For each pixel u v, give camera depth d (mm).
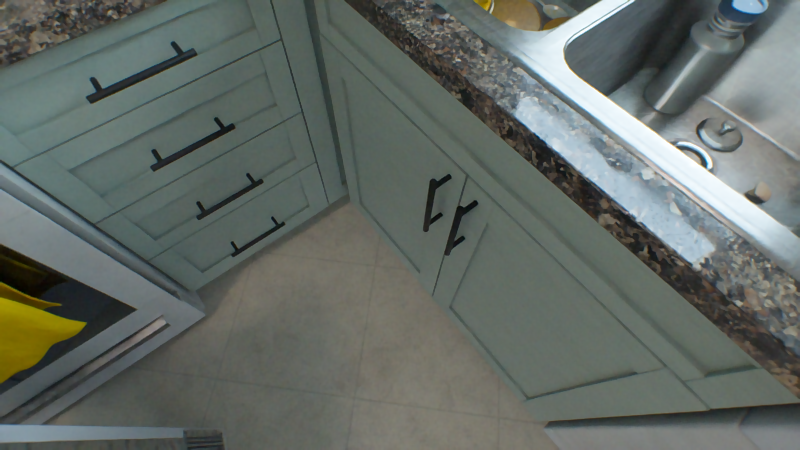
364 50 671
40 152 626
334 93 871
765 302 326
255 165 961
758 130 647
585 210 405
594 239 472
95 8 517
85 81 600
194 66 681
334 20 698
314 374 1161
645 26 589
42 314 683
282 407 1121
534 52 457
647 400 553
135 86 644
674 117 664
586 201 397
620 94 688
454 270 884
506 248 653
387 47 606
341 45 713
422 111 616
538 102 425
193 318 1155
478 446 1078
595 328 558
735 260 343
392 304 1256
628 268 453
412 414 1113
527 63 446
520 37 468
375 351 1191
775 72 593
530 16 745
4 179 594
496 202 590
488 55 458
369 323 1229
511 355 917
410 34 479
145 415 1112
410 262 1147
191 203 919
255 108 838
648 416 611
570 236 505
